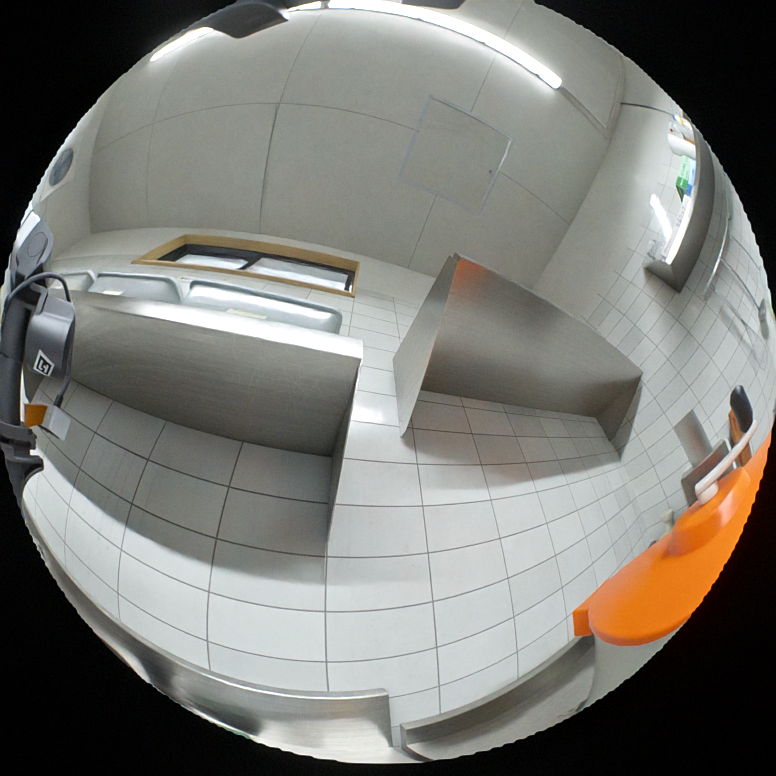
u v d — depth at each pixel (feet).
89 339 0.434
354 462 1.102
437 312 1.113
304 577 0.644
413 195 2.957
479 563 0.852
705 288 0.729
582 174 2.269
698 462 0.474
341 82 1.572
